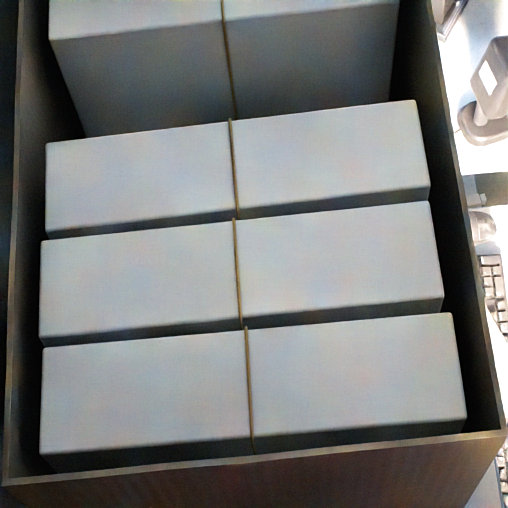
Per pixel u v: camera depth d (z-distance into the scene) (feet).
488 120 5.622
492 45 5.181
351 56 1.964
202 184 1.694
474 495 1.953
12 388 1.540
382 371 1.538
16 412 1.551
